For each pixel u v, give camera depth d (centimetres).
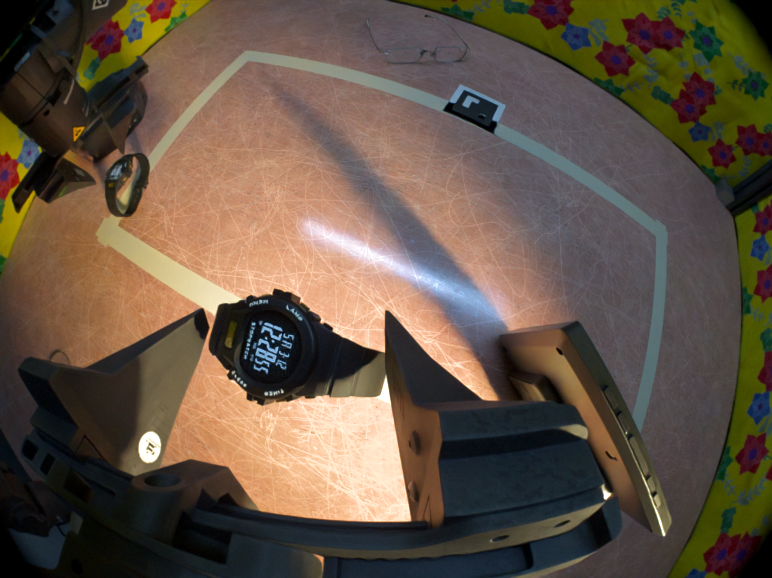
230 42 39.0
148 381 8.8
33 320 25.5
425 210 32.2
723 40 15.1
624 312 31.1
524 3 34.8
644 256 33.3
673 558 21.8
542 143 36.1
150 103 35.0
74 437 5.1
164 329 10.3
